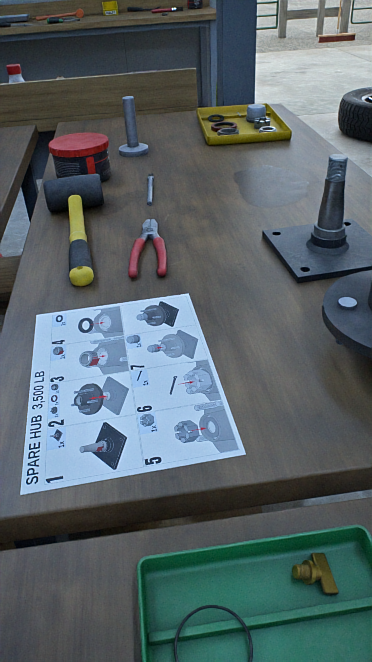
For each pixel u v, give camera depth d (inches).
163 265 28.60
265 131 47.90
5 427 19.90
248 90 60.66
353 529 14.83
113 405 20.55
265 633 13.32
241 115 54.28
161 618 13.76
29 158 50.67
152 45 158.13
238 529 15.89
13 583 14.86
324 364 21.93
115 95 58.39
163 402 20.54
